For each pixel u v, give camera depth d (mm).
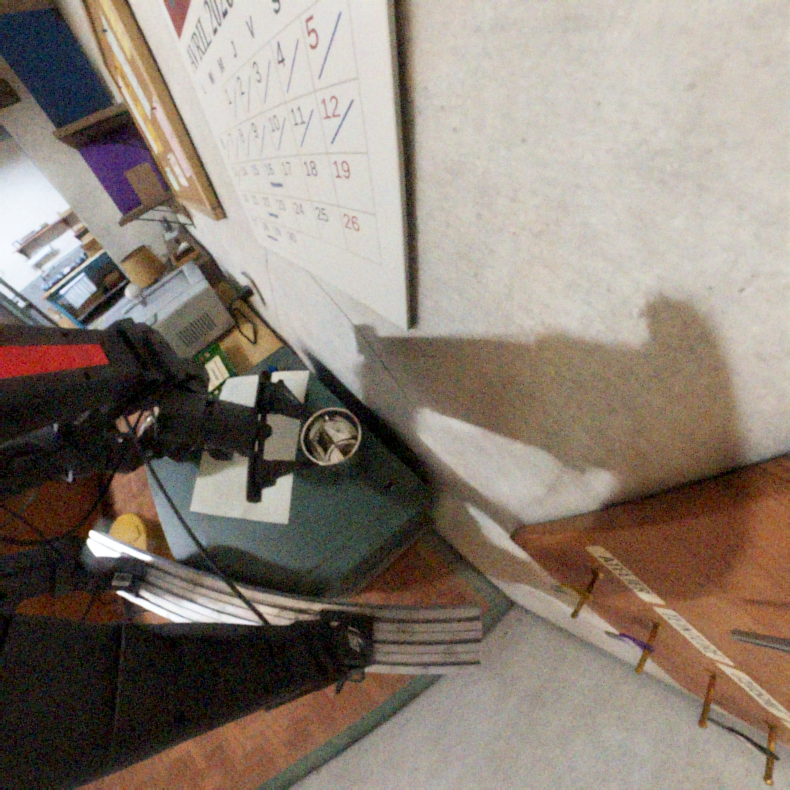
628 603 137
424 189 100
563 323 96
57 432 178
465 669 219
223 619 260
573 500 166
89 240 2150
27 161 1271
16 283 1865
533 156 59
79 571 186
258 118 118
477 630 244
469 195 87
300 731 657
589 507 154
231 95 114
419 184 99
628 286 64
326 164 118
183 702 52
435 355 196
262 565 329
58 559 167
